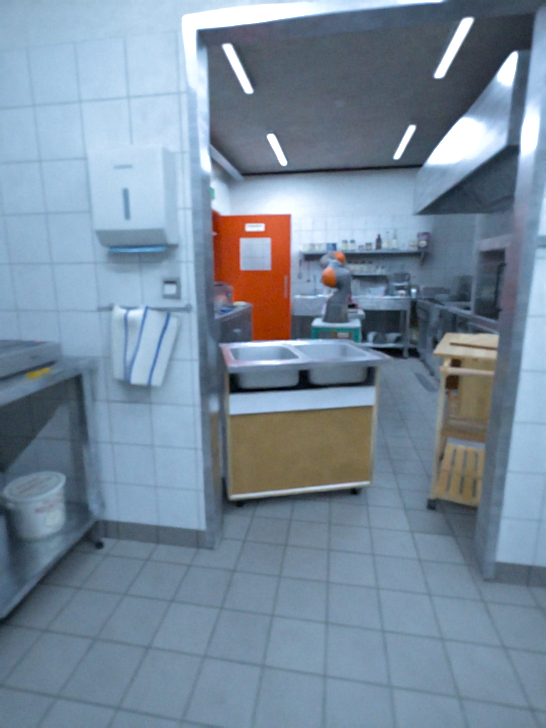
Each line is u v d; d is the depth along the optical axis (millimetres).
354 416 2128
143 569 1735
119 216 1461
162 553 1833
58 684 1251
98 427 1819
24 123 1584
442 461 2463
